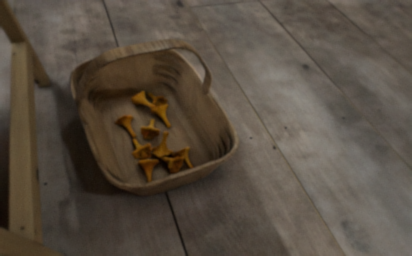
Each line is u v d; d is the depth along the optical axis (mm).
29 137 471
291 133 711
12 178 425
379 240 564
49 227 531
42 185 579
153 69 713
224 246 535
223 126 571
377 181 646
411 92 843
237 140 527
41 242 399
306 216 583
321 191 620
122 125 679
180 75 688
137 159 627
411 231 580
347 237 563
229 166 641
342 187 630
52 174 596
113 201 571
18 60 577
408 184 648
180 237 549
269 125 721
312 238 557
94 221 544
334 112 767
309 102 782
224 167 638
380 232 574
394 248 556
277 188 617
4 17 558
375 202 614
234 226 559
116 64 661
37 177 456
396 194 630
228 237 546
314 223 575
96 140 524
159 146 619
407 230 581
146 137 654
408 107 803
